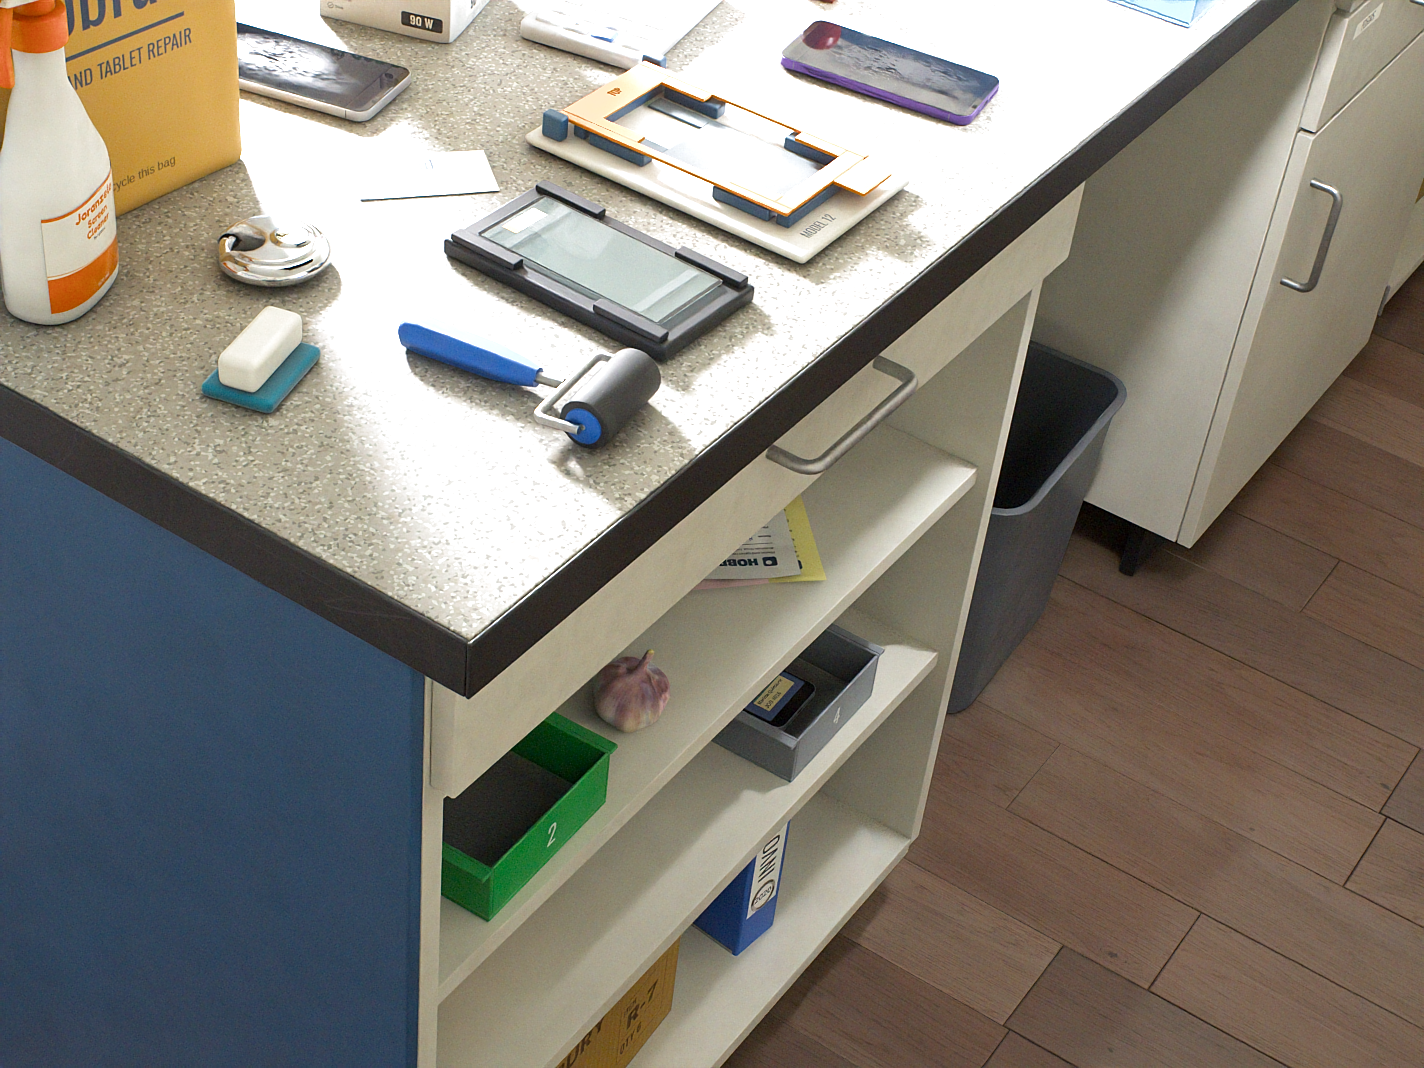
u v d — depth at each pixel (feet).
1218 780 8.005
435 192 4.775
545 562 3.907
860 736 6.409
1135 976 7.279
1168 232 7.872
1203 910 7.526
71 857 5.013
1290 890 7.634
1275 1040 7.135
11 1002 5.587
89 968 5.244
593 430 4.116
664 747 5.308
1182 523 8.488
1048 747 8.047
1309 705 8.356
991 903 7.457
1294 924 7.518
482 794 5.110
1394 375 10.085
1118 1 5.782
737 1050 6.900
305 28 5.270
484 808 5.078
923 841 7.639
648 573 4.450
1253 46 7.345
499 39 5.322
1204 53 5.689
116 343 4.266
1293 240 7.784
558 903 5.815
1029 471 8.421
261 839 4.511
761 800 6.163
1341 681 8.473
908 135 5.166
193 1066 5.197
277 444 4.082
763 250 4.736
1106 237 8.024
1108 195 7.933
